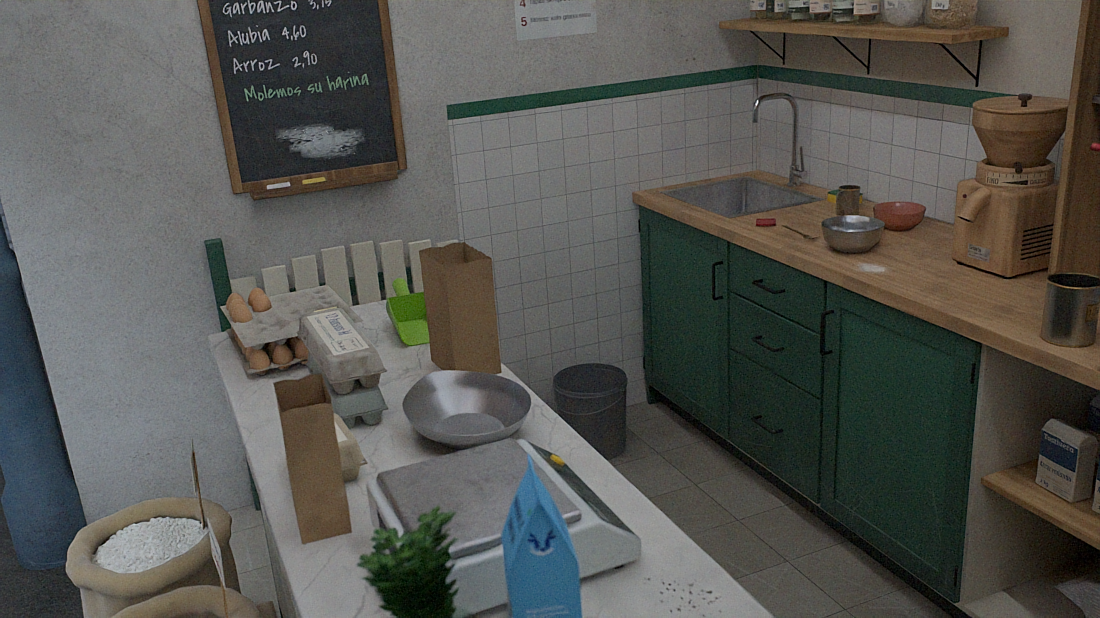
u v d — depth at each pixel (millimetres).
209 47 2901
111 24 2800
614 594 1308
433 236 3373
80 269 2952
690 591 1304
